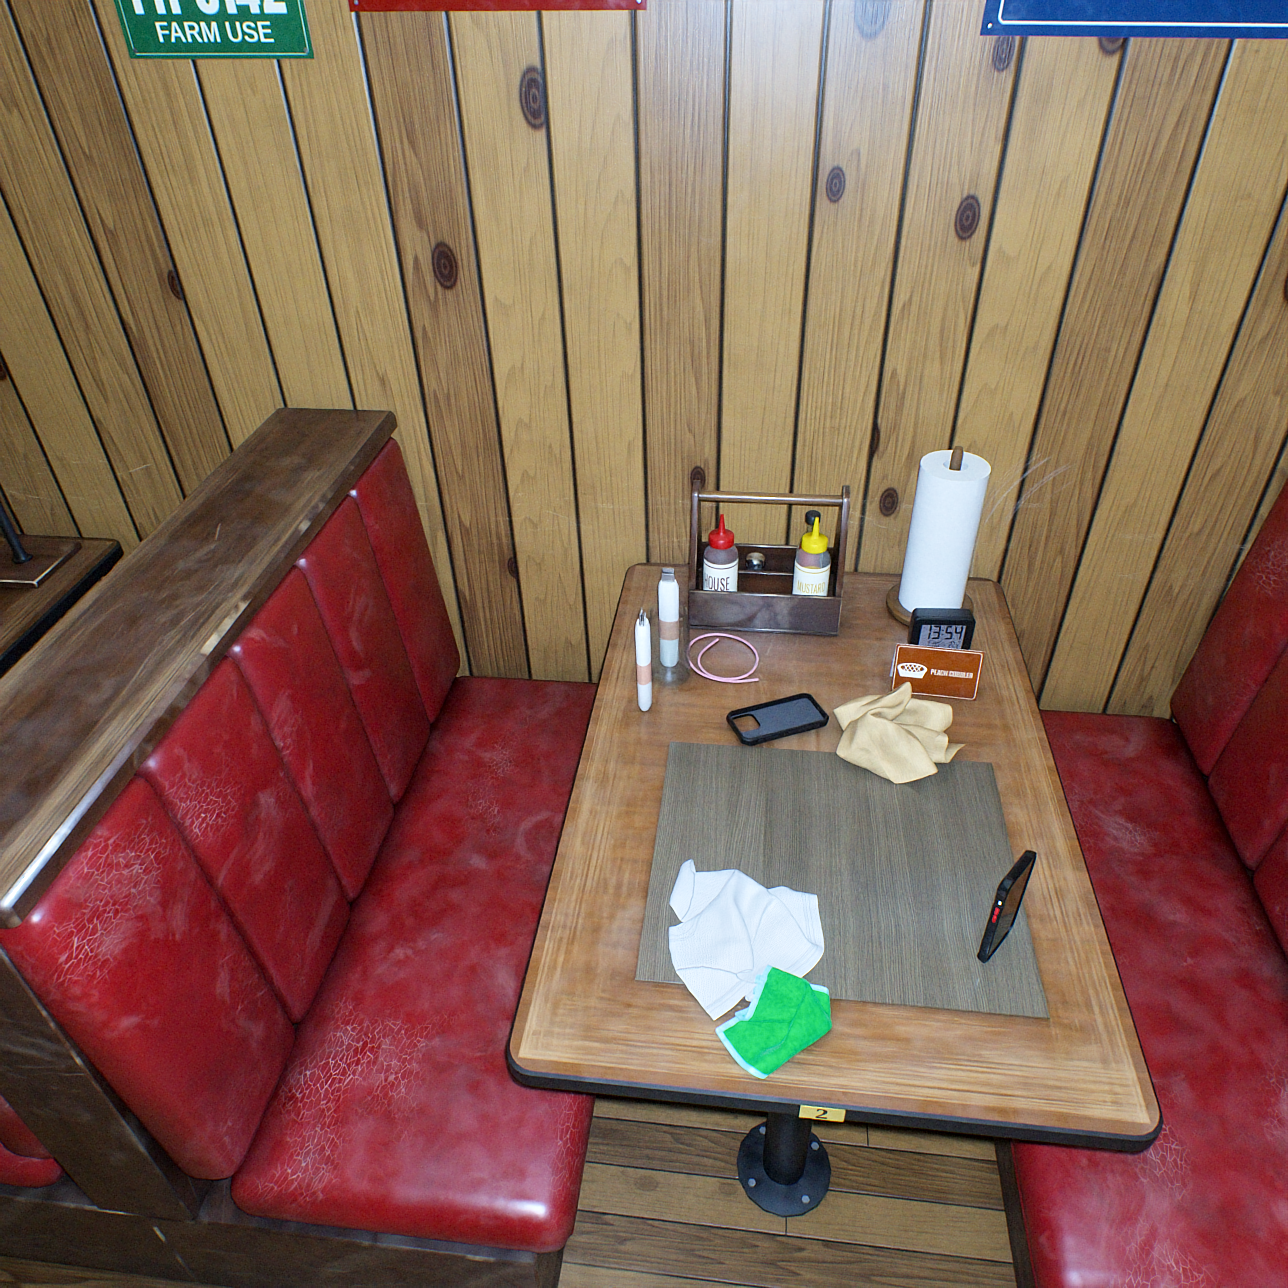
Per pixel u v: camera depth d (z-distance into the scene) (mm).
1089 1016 1150
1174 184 1451
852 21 1377
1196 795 1826
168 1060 1154
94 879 1039
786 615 1742
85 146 1614
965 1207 1680
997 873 1317
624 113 1485
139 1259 1496
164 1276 1527
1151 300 1555
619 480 1873
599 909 1291
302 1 1445
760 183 1521
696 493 1686
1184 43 1345
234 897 1300
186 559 1419
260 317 1760
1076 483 1761
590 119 1496
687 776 1479
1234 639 1771
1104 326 1588
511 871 1721
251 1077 1324
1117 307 1568
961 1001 1165
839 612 1724
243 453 1697
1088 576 1874
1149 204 1472
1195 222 1479
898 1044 1128
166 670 1210
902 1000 1168
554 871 1344
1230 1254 1212
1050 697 2063
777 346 1675
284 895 1414
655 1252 1636
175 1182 1317
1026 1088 1082
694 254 1599
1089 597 1902
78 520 2096
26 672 1214
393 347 1764
